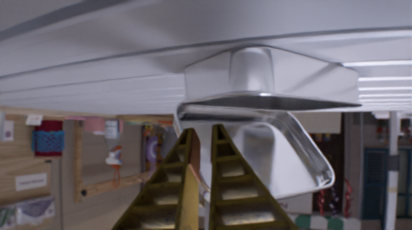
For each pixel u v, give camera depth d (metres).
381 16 0.076
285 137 0.199
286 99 0.206
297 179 0.170
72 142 1.799
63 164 1.721
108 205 2.115
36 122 1.251
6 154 1.260
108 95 0.290
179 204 0.103
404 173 4.655
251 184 0.107
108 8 0.080
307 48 0.114
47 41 0.104
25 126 1.369
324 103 0.182
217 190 0.107
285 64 0.116
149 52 0.132
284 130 0.205
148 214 0.108
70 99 0.330
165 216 0.109
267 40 0.109
